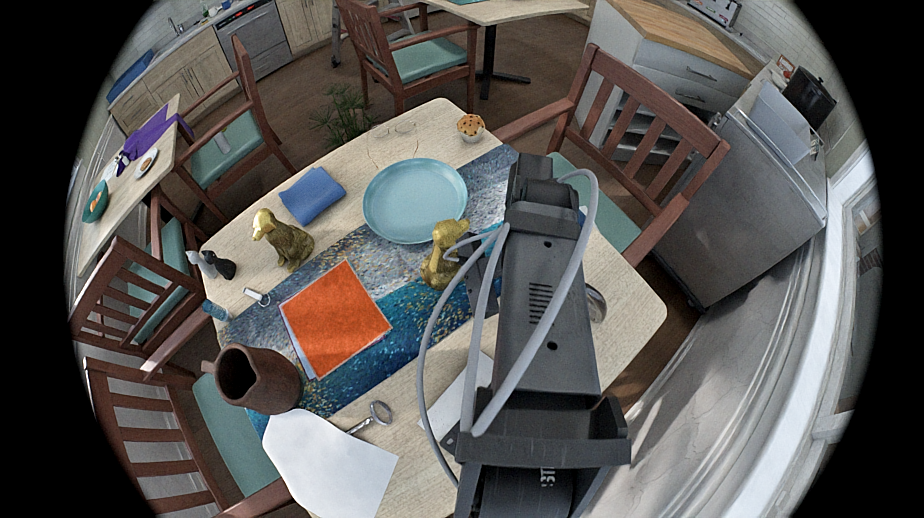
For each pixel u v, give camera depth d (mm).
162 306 863
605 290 663
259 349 457
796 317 549
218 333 577
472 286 448
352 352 582
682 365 1145
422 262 625
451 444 498
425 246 694
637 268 1510
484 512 147
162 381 623
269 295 629
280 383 449
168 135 937
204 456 965
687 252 1200
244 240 693
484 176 783
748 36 1678
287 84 2217
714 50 1038
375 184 744
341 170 792
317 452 493
